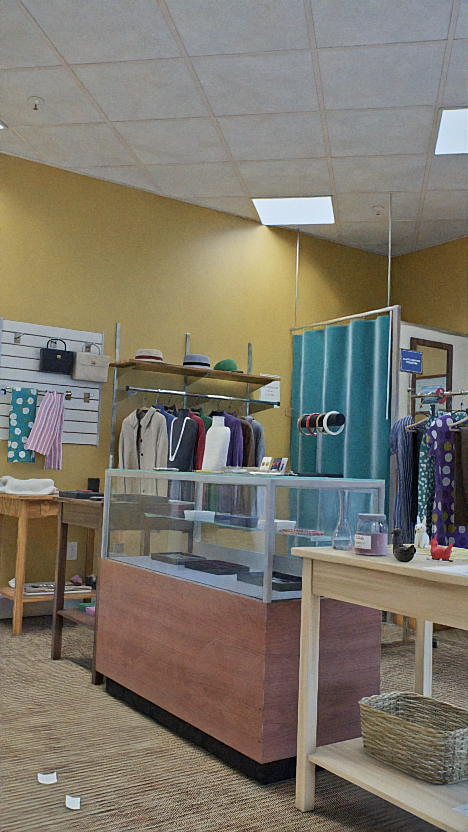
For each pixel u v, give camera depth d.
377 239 6.304
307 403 5.820
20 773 2.355
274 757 2.323
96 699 3.133
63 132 4.504
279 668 2.347
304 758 2.171
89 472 5.074
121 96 4.040
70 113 4.258
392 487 5.042
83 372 4.956
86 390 5.066
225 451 3.189
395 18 3.263
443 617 1.811
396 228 6.008
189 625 2.682
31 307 4.893
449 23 3.284
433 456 3.957
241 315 5.831
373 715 2.170
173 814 2.115
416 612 1.880
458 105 3.992
